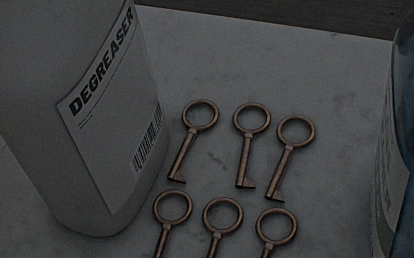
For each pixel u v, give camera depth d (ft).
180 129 1.590
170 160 1.549
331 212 1.438
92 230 1.420
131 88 1.272
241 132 1.554
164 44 1.732
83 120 1.143
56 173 1.229
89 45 1.090
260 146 1.543
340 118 1.559
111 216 1.391
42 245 1.468
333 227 1.419
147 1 5.174
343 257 1.381
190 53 1.707
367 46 1.661
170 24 1.766
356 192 1.456
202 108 1.615
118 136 1.271
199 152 1.552
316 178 1.484
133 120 1.317
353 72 1.624
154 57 1.713
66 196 1.304
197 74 1.670
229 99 1.620
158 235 1.453
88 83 1.114
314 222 1.430
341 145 1.521
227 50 1.700
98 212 1.357
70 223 1.426
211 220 1.458
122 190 1.361
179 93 1.645
